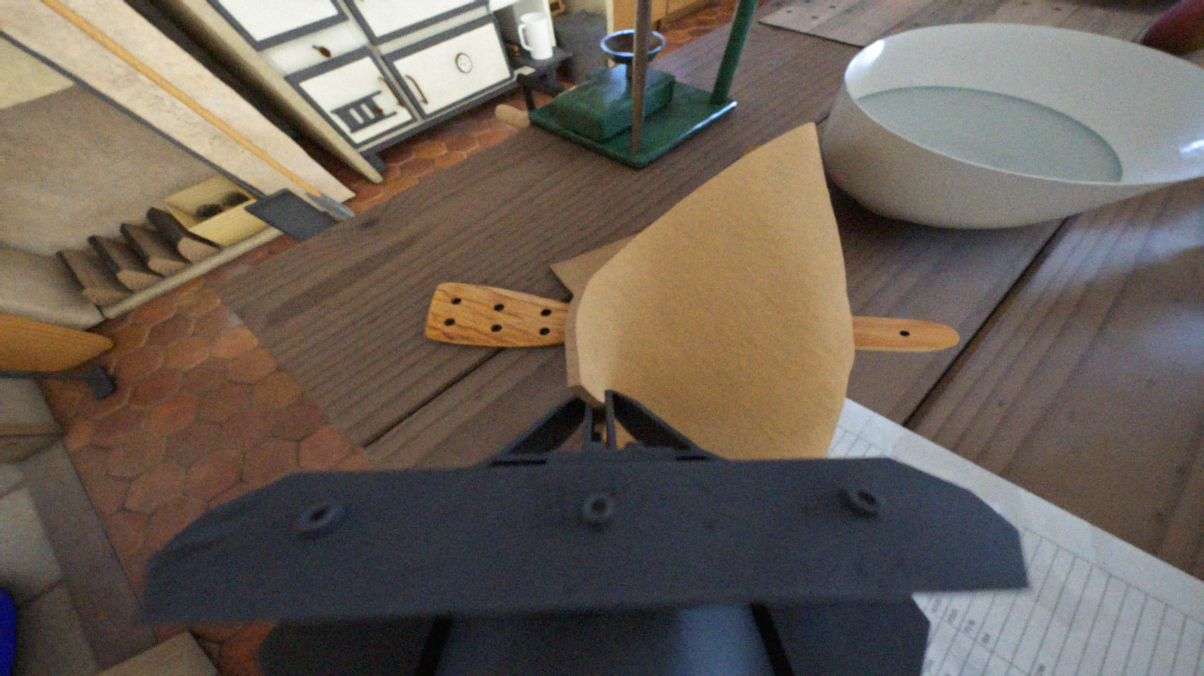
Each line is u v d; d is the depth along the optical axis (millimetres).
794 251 126
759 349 128
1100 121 206
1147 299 204
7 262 1070
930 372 189
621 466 50
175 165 1261
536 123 310
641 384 145
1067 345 193
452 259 244
